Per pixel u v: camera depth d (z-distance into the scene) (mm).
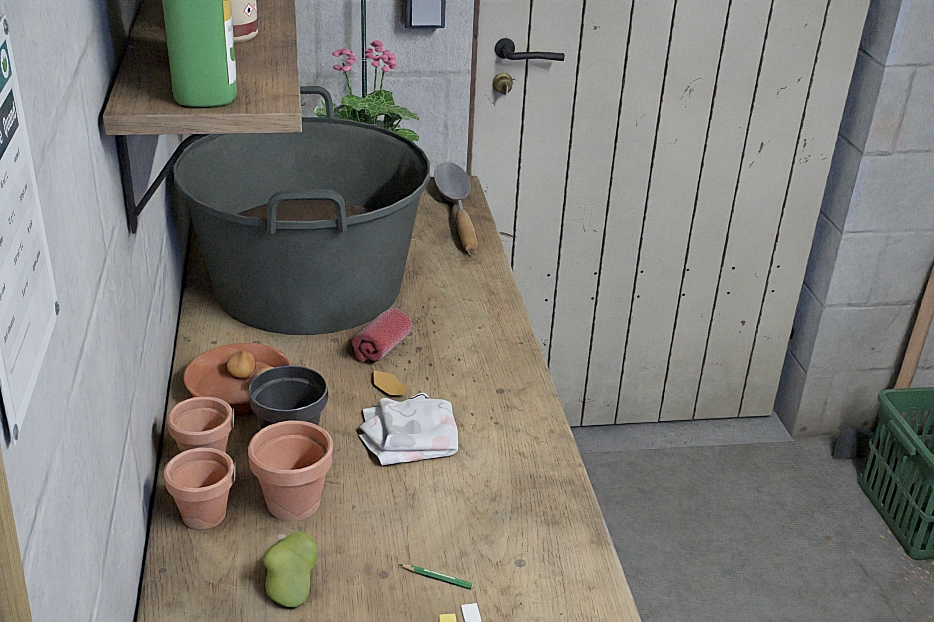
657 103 2427
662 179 2529
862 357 2789
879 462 2826
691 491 2700
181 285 1796
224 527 1314
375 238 1608
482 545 1305
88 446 992
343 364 1614
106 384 1093
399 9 2157
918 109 2437
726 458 2814
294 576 1218
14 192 757
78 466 951
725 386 2880
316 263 1587
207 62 1112
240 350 1562
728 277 2699
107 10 1210
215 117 1128
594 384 2816
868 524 2625
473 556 1288
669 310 2726
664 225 2595
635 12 2311
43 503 830
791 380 2883
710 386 2873
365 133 1836
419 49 2205
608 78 2380
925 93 2419
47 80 895
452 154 2336
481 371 1612
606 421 2887
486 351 1657
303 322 1659
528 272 2611
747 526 2601
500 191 2487
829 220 2642
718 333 2785
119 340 1184
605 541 1318
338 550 1289
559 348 2741
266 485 1294
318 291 1623
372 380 1582
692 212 2587
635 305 2704
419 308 1755
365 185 1865
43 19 892
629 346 2768
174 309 1678
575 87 2391
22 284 767
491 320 1733
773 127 2499
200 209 1569
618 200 2542
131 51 1277
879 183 2524
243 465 1412
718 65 2410
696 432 2900
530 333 1705
